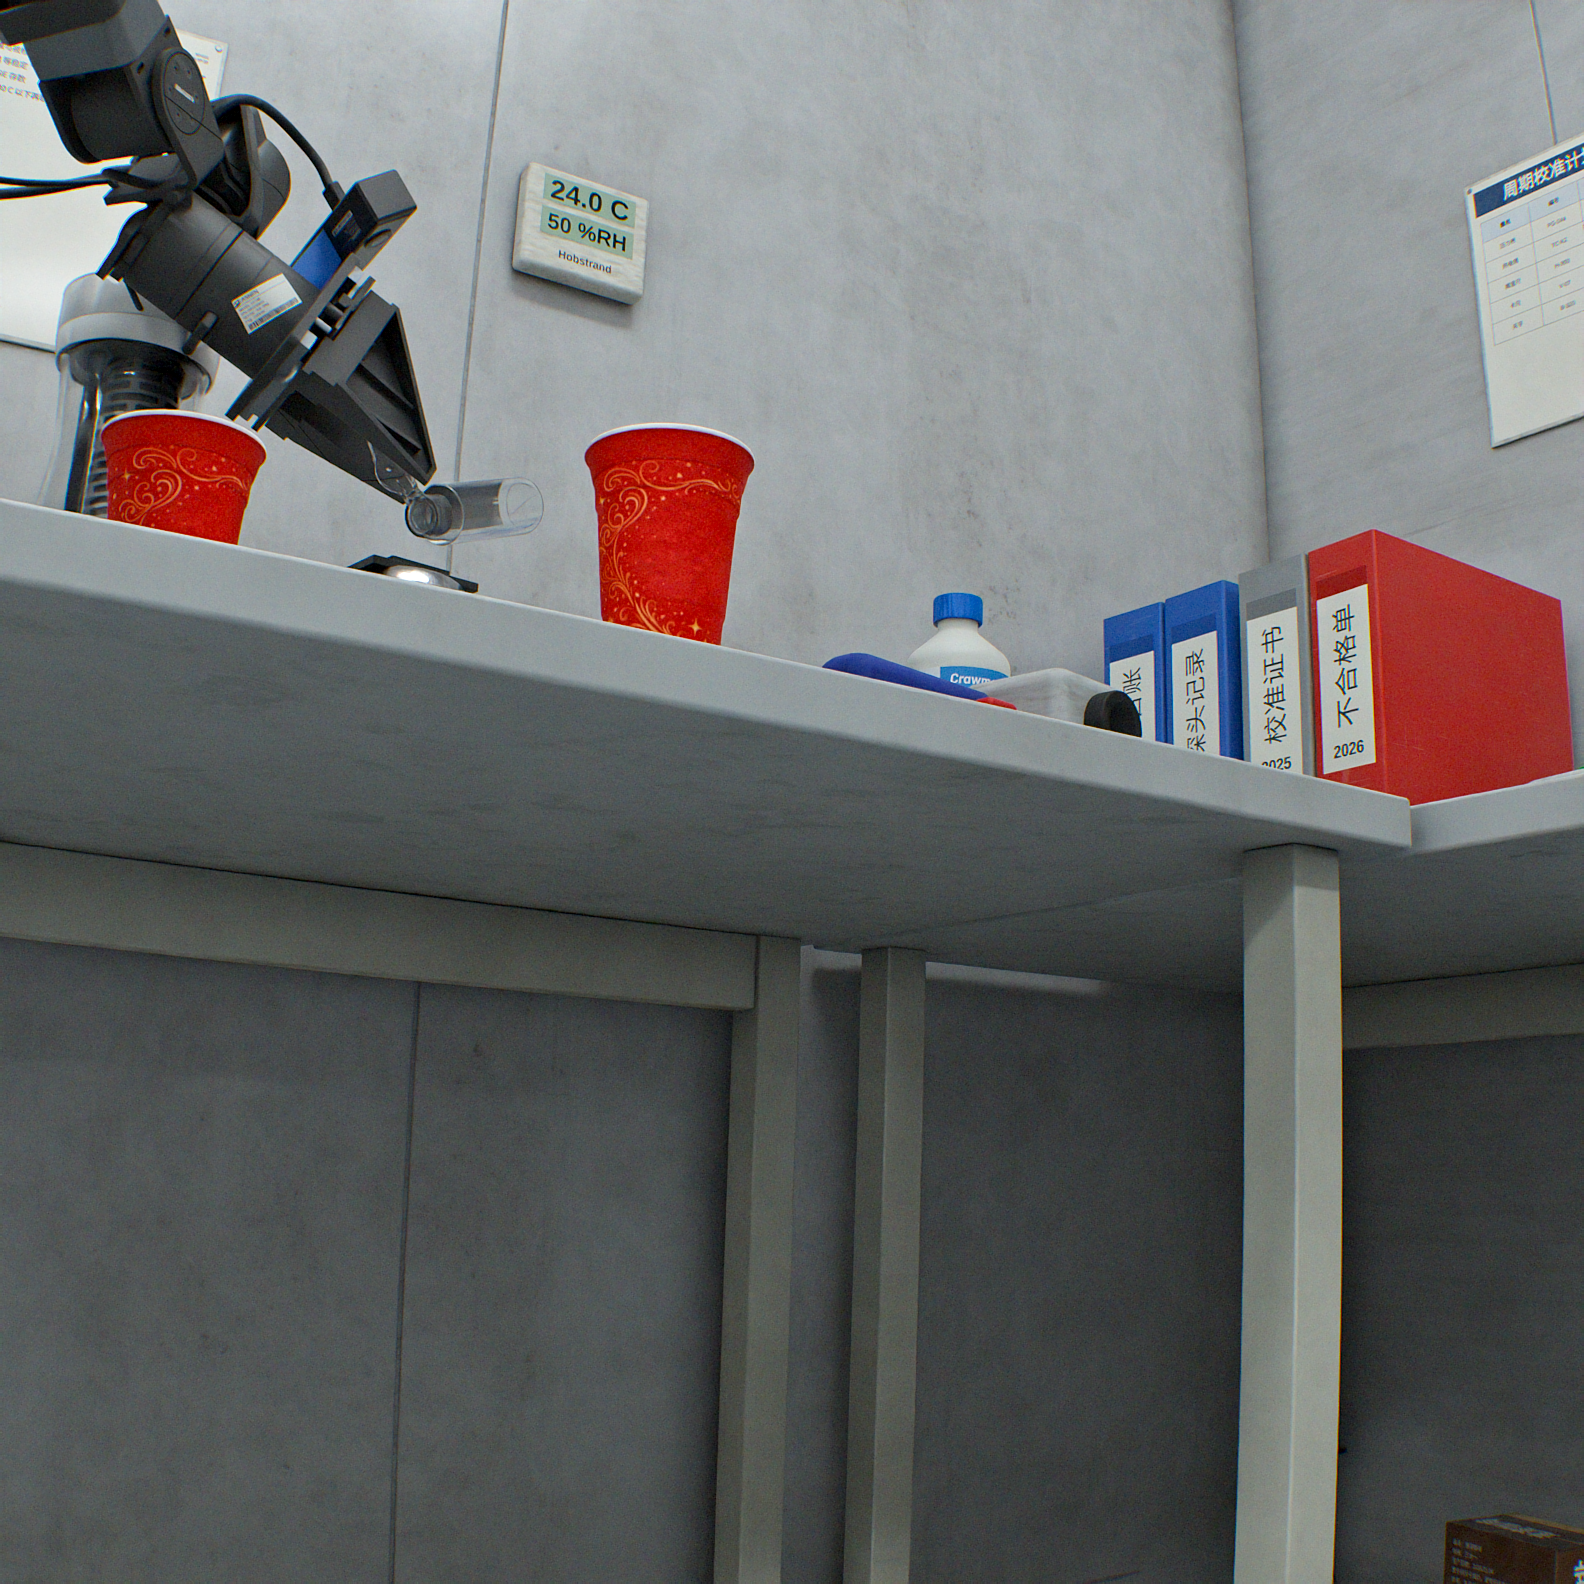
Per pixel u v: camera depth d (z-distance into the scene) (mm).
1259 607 1523
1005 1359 1570
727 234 1588
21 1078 1144
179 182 863
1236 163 2034
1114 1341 1645
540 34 1507
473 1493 1275
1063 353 1808
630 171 1538
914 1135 1439
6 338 1204
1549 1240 1519
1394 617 1417
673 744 776
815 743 766
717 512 784
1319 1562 887
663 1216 1401
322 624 631
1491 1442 1531
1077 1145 1654
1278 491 1943
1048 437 1775
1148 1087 1716
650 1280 1386
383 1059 1293
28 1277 1124
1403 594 1429
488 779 861
